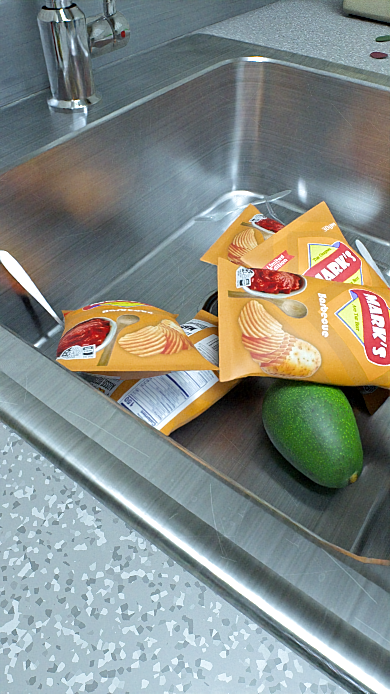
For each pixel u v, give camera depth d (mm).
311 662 141
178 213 562
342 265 403
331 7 704
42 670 140
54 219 408
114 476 181
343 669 138
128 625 149
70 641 146
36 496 179
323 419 328
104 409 203
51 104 413
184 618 151
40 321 446
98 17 398
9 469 186
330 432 325
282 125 556
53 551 165
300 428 331
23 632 148
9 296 402
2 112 413
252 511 173
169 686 138
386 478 361
